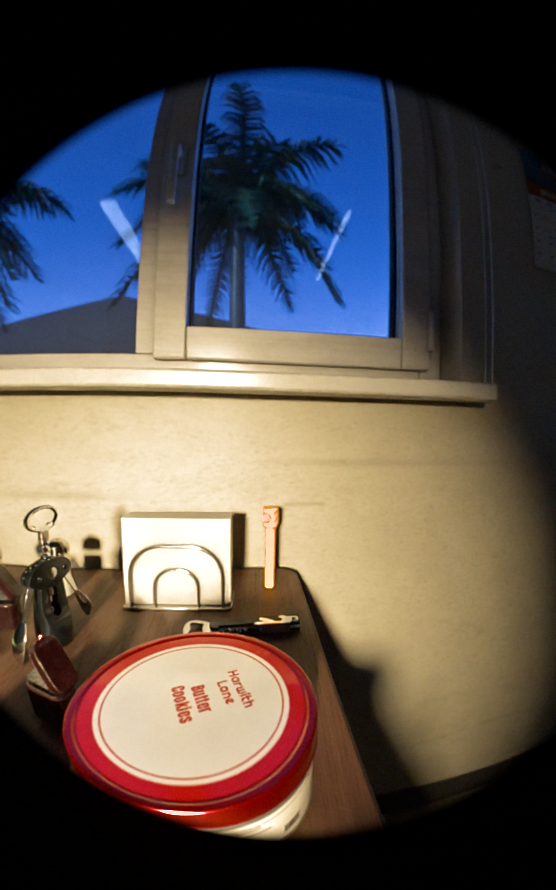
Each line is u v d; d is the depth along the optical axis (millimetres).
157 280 600
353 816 178
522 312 643
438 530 654
